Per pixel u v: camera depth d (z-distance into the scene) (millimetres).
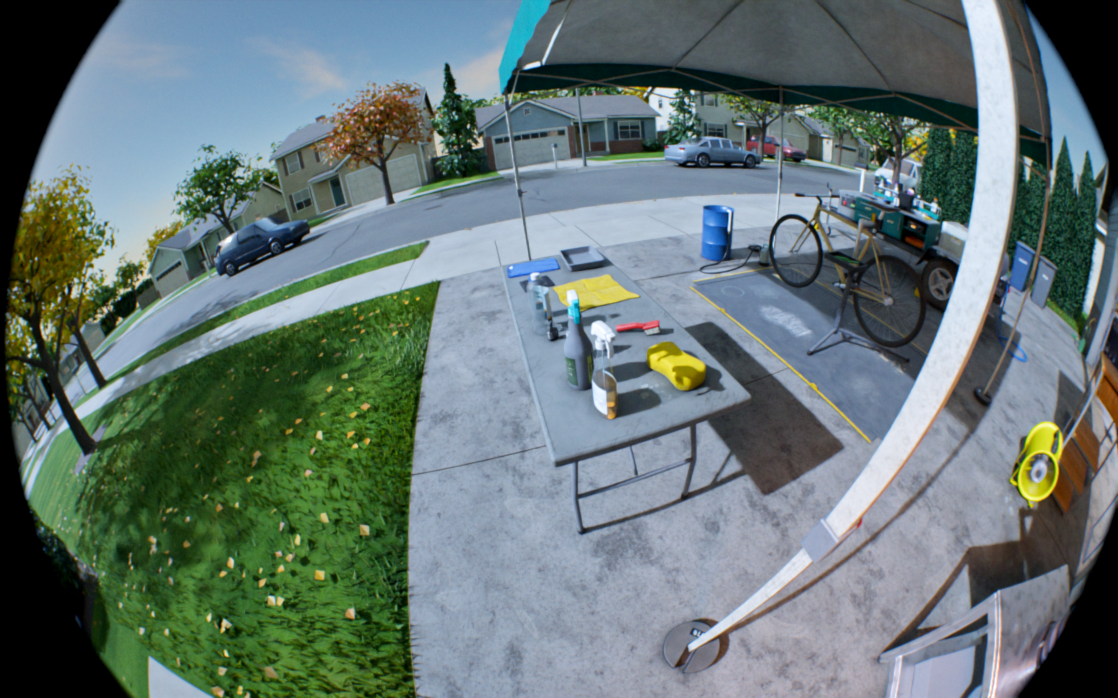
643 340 1241
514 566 1259
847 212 3838
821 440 1560
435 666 867
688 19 1618
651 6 1504
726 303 2913
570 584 1177
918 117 1370
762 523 1263
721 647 860
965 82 655
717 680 752
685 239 4522
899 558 876
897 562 866
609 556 1267
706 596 1050
